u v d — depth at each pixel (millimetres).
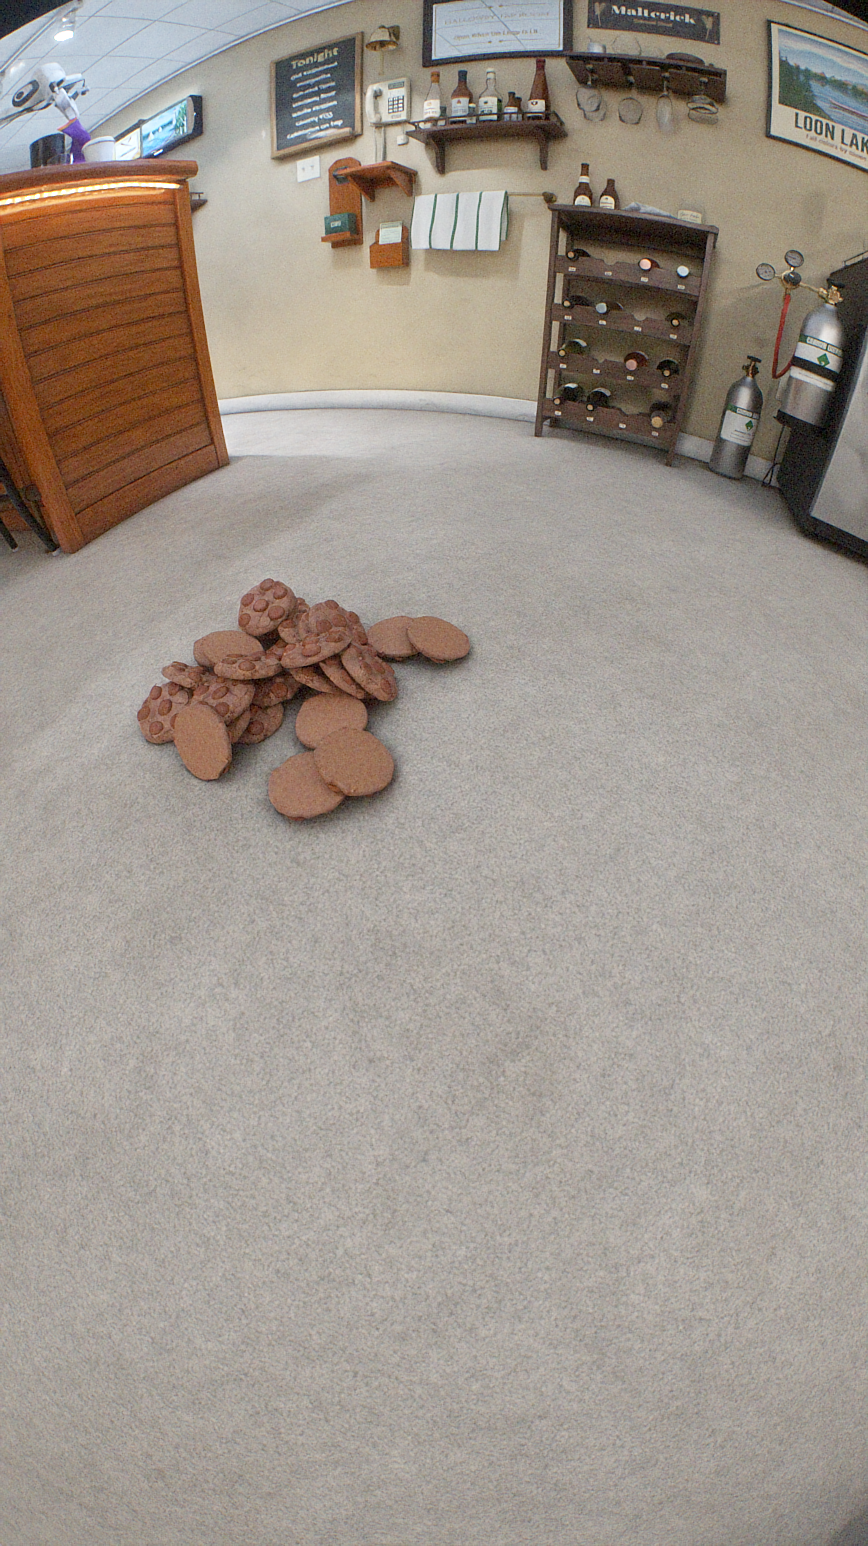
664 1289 244
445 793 531
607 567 855
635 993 401
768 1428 127
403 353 1597
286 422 1730
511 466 1234
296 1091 349
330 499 1061
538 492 1098
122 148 664
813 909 442
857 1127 301
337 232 1140
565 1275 260
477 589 786
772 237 725
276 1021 384
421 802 524
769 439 1316
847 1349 161
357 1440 162
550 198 897
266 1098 344
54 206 350
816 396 803
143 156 737
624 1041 376
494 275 1226
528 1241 279
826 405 815
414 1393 196
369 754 531
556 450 1381
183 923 433
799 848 489
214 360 1812
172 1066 351
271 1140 323
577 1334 227
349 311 1489
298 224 1167
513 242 1095
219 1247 263
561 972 415
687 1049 368
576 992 403
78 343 685
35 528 922
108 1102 324
